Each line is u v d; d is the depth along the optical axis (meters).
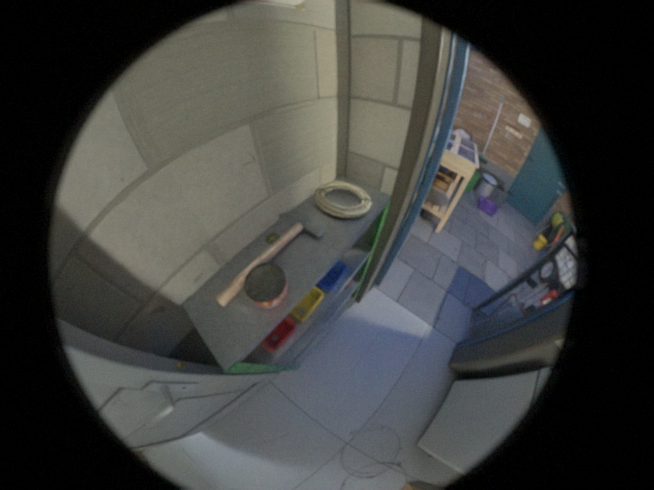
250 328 0.334
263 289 0.340
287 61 0.226
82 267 0.138
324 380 1.072
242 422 0.889
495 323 0.795
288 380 1.082
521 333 0.463
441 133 0.446
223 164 0.290
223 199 0.335
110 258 0.185
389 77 0.294
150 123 0.146
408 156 0.432
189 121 0.192
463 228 1.771
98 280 0.172
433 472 0.500
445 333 1.154
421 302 1.332
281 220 0.492
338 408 0.949
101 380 0.112
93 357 0.098
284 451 0.769
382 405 0.927
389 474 0.584
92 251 0.150
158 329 0.334
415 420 0.816
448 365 0.998
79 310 0.140
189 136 0.208
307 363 1.148
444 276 1.443
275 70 0.228
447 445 0.465
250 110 0.258
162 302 0.320
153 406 0.246
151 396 0.226
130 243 0.211
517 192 1.777
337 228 0.469
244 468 0.658
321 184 0.580
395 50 0.222
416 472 0.544
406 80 0.275
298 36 0.190
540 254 1.422
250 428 0.866
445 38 0.133
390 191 0.571
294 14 0.140
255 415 0.928
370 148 0.506
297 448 0.784
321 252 0.428
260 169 0.365
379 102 0.371
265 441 0.812
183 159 0.224
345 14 0.178
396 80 0.291
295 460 0.725
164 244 0.272
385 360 1.112
